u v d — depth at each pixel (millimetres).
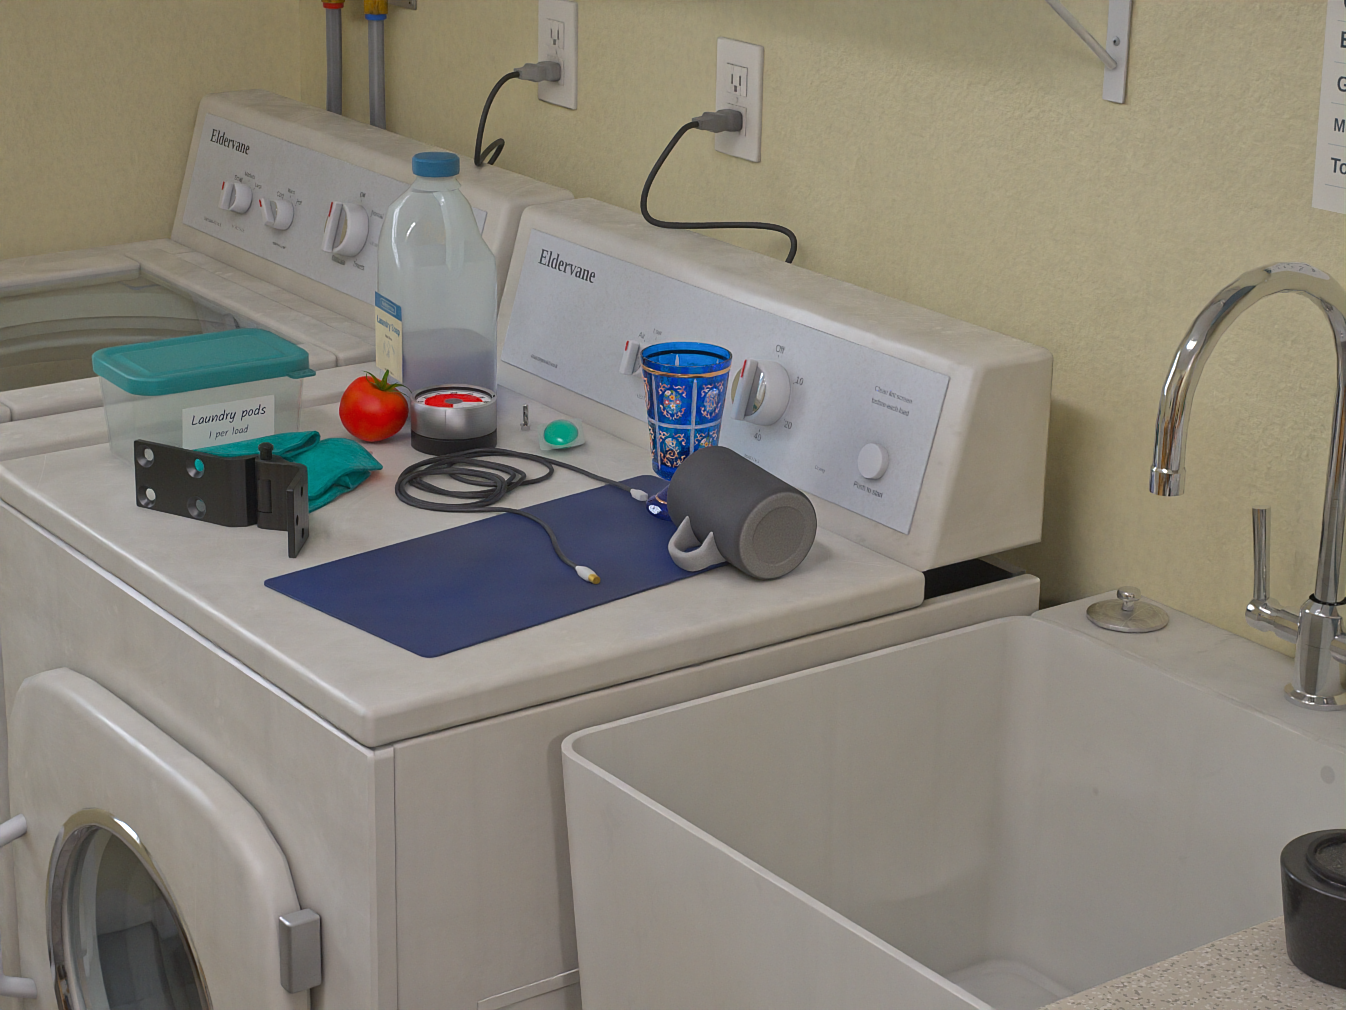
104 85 3239
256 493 2295
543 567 2219
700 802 2100
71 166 3243
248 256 3142
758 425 2410
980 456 2234
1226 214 2176
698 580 2204
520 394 2695
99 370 2441
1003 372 2223
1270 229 2141
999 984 2304
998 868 2313
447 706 1979
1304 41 2080
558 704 2042
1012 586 2301
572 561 2216
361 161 2969
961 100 2408
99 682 2339
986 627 2243
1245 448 2204
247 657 2083
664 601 2158
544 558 2240
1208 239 2197
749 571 2190
